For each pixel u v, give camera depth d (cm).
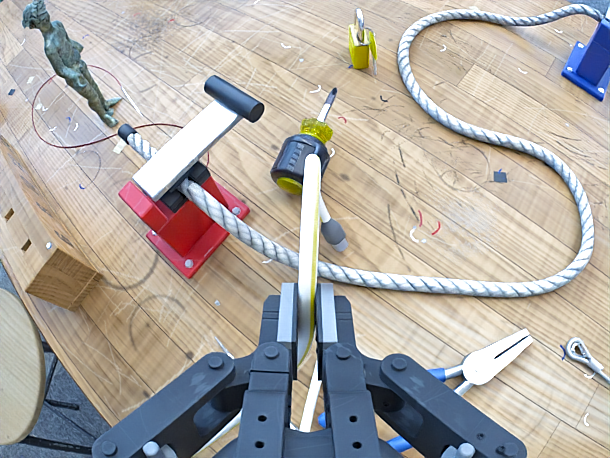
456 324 30.6
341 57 42.9
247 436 9.5
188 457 11.1
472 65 42.2
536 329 29.9
